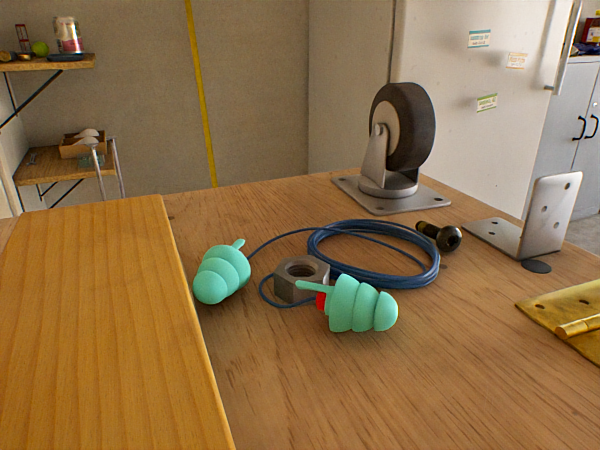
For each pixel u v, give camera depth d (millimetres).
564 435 168
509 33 1428
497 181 1692
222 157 1966
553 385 191
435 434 169
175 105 1795
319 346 216
